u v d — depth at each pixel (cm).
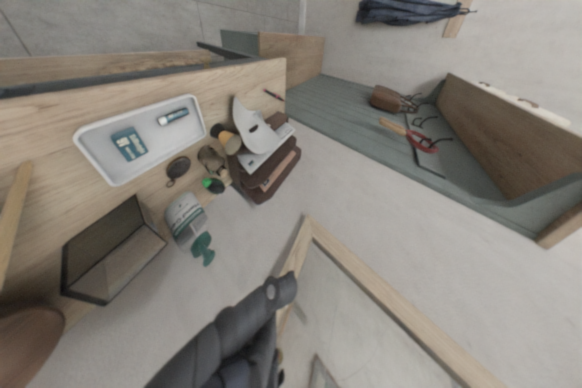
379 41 141.5
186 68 37.1
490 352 24.4
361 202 44.8
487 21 100.7
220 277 28.9
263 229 36.4
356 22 148.6
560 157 38.9
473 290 30.5
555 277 33.5
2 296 17.1
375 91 102.3
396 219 41.4
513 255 36.5
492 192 50.7
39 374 19.8
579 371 23.6
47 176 17.7
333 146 66.3
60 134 17.8
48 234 18.8
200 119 31.0
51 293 20.2
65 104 17.6
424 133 77.2
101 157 20.9
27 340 18.5
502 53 100.8
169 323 24.0
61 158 18.3
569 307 29.7
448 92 105.2
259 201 39.2
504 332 26.3
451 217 43.3
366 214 41.8
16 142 15.6
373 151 62.2
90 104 19.2
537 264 35.3
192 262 30.3
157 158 26.6
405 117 96.1
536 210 38.0
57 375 19.8
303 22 182.7
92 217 21.8
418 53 126.9
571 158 36.9
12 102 15.1
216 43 101.8
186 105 29.0
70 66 46.7
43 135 16.9
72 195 19.7
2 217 11.5
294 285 11.9
